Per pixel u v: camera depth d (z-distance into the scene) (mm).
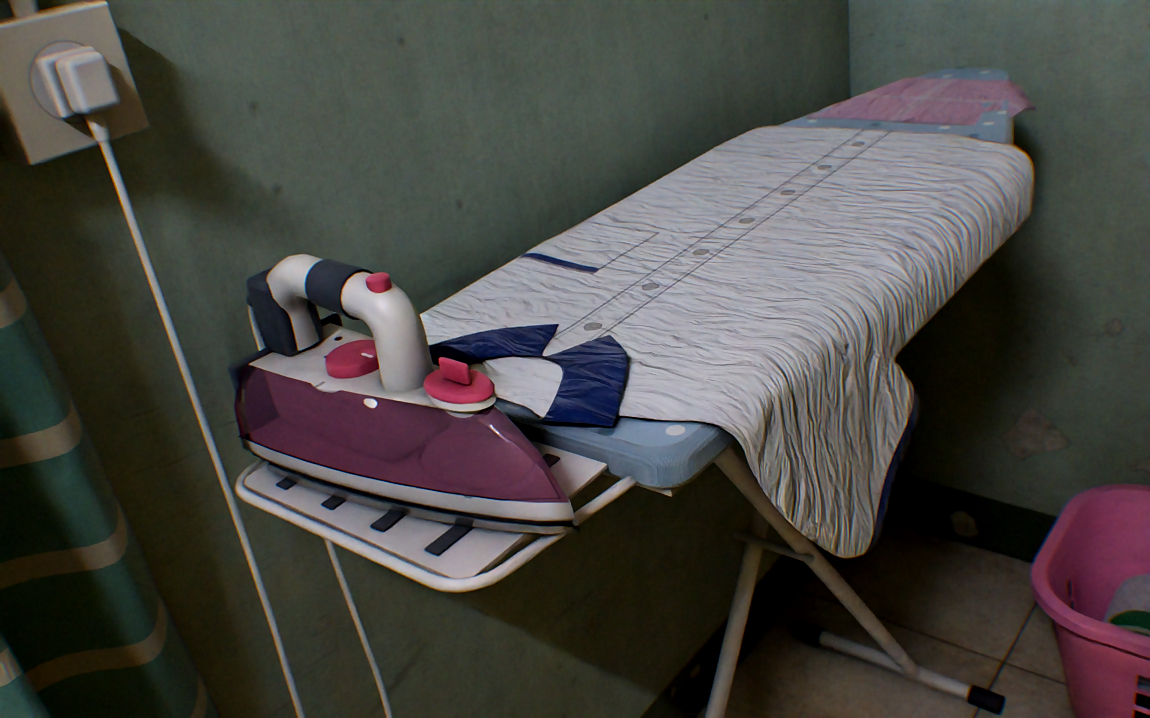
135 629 722
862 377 805
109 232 716
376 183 892
